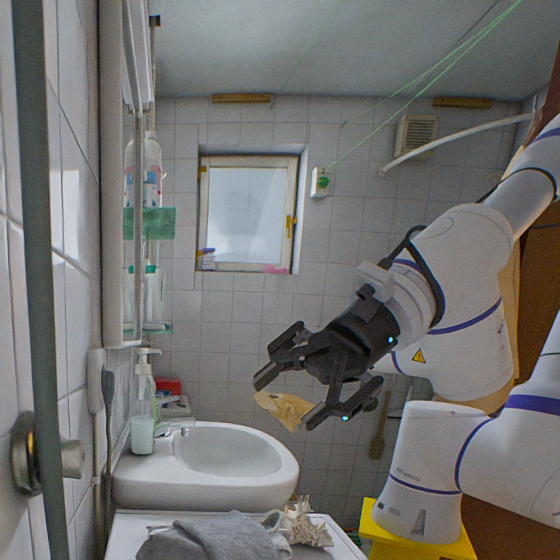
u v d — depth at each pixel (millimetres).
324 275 1697
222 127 1521
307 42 1147
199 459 1058
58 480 281
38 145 184
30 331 231
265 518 502
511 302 784
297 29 1095
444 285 366
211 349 1890
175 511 650
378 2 968
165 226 1157
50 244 211
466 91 1307
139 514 639
